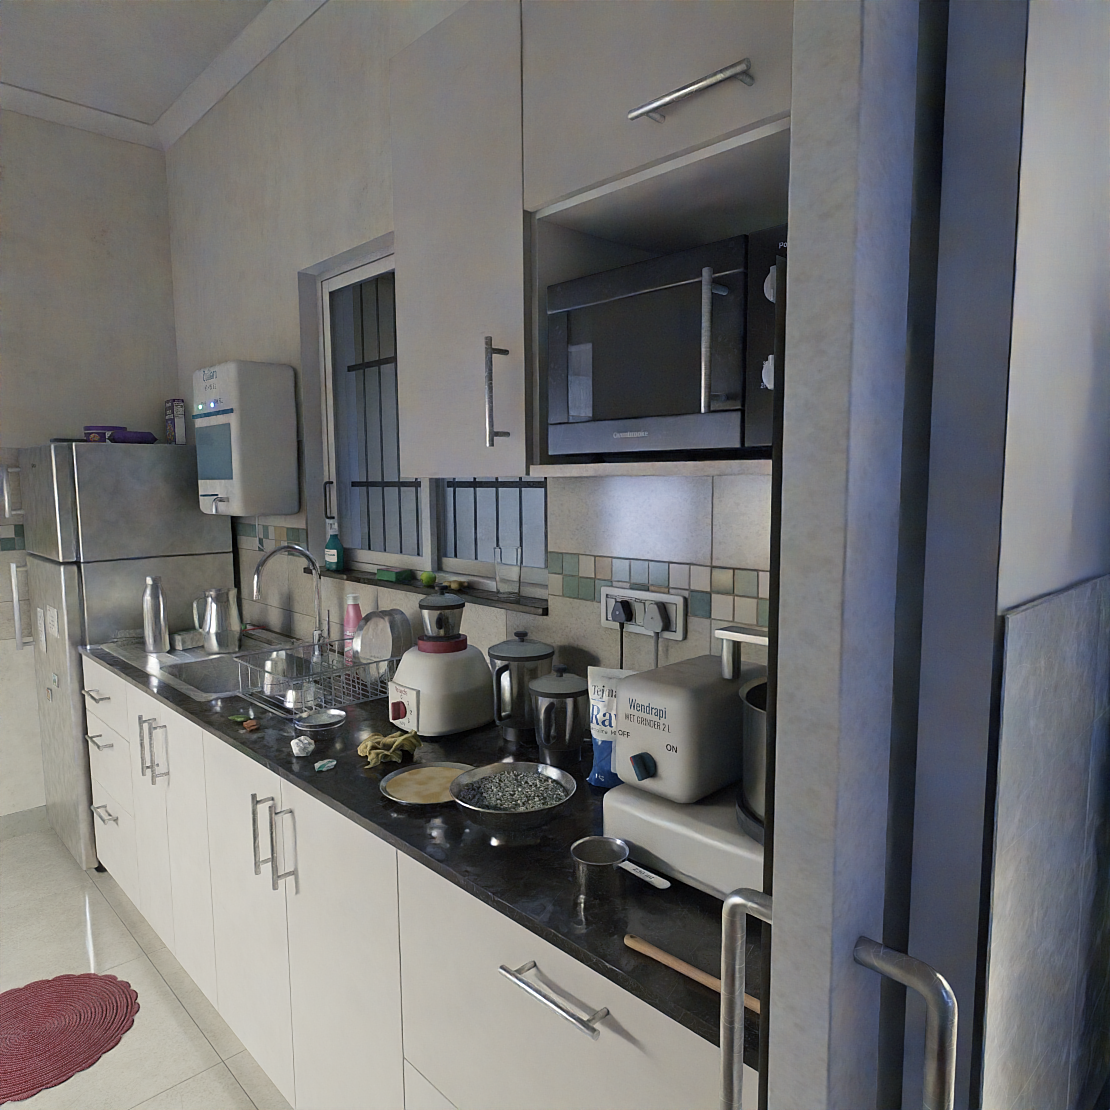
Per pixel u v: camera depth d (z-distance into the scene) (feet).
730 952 1.525
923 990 1.253
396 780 4.661
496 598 6.361
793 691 1.294
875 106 1.171
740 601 4.676
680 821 3.419
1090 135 1.467
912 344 1.440
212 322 10.218
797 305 1.235
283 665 6.470
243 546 9.999
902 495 1.458
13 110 9.717
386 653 6.702
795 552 1.271
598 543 5.482
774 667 1.631
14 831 10.265
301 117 8.094
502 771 4.374
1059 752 1.572
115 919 8.312
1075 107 1.389
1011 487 1.294
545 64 3.679
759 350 3.036
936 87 1.432
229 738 5.587
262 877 5.450
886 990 1.577
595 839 3.621
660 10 3.188
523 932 3.372
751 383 3.073
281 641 8.824
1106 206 1.583
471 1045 3.732
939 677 1.364
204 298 10.349
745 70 2.800
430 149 4.370
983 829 1.332
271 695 6.394
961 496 1.314
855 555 1.232
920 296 1.449
